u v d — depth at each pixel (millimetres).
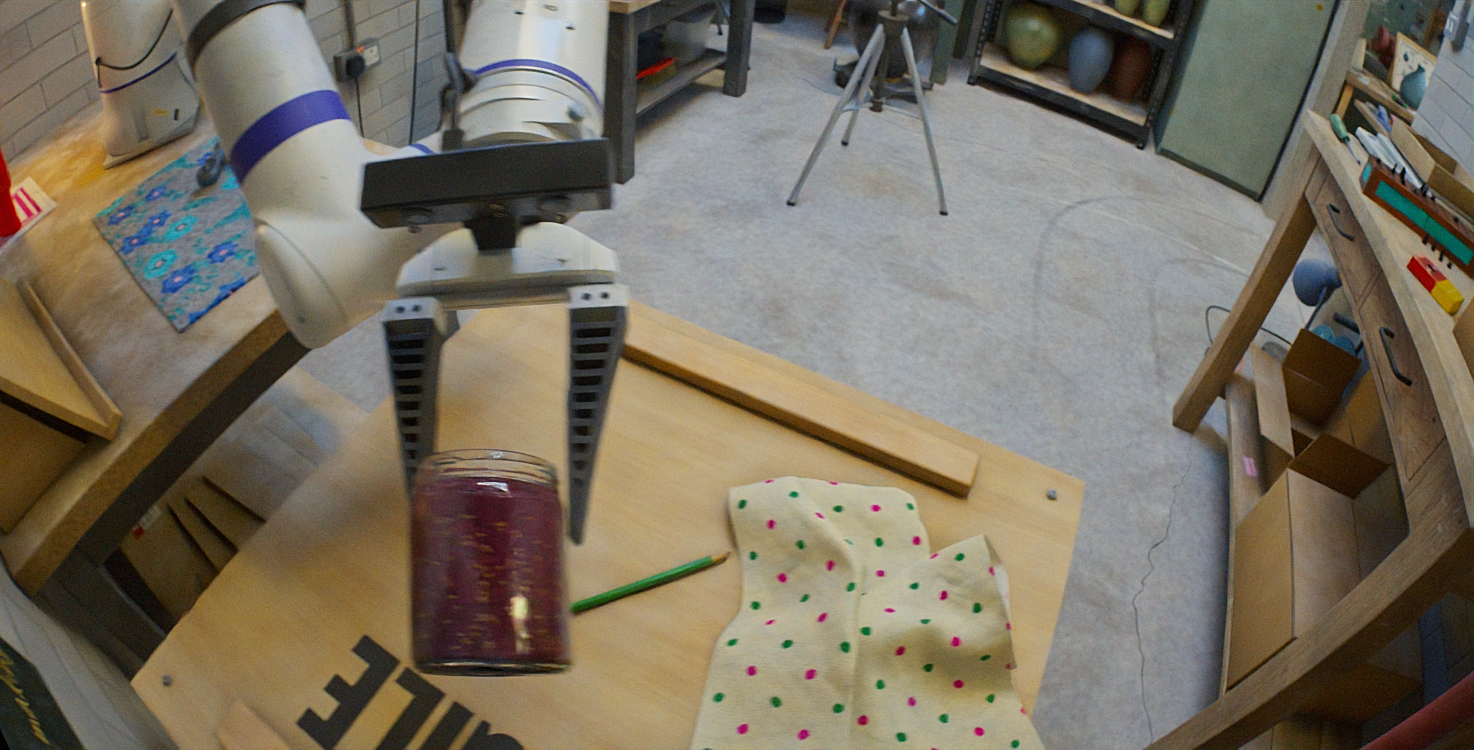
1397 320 729
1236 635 1034
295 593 486
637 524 576
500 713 450
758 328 1829
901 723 458
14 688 195
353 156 436
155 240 677
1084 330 1954
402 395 337
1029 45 3004
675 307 1858
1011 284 2070
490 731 439
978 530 597
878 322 1887
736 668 484
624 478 607
